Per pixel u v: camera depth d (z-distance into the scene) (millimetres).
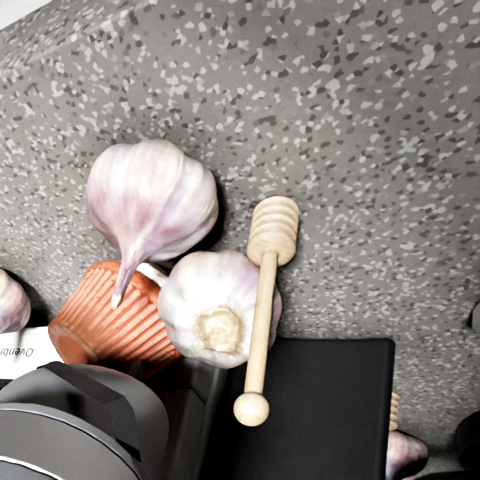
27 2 223
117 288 198
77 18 172
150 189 178
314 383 285
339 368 282
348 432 264
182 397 272
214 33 152
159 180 176
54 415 127
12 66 184
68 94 188
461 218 189
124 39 162
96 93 184
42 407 129
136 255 197
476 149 163
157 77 171
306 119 170
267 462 277
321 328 288
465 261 209
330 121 168
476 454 345
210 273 199
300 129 174
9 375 360
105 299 239
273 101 167
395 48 142
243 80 163
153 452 151
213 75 165
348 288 247
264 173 196
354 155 177
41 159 224
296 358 297
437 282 225
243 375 305
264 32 148
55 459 114
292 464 271
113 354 236
